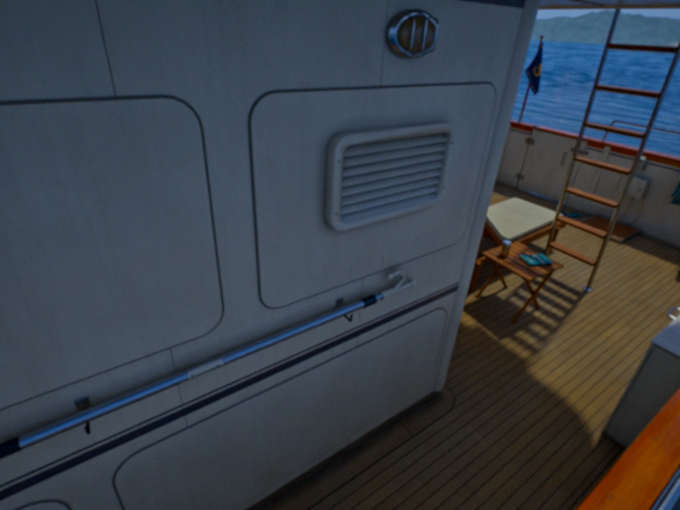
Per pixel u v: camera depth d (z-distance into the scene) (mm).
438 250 1625
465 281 1838
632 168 2787
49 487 1031
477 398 2288
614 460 1989
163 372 1088
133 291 933
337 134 1074
